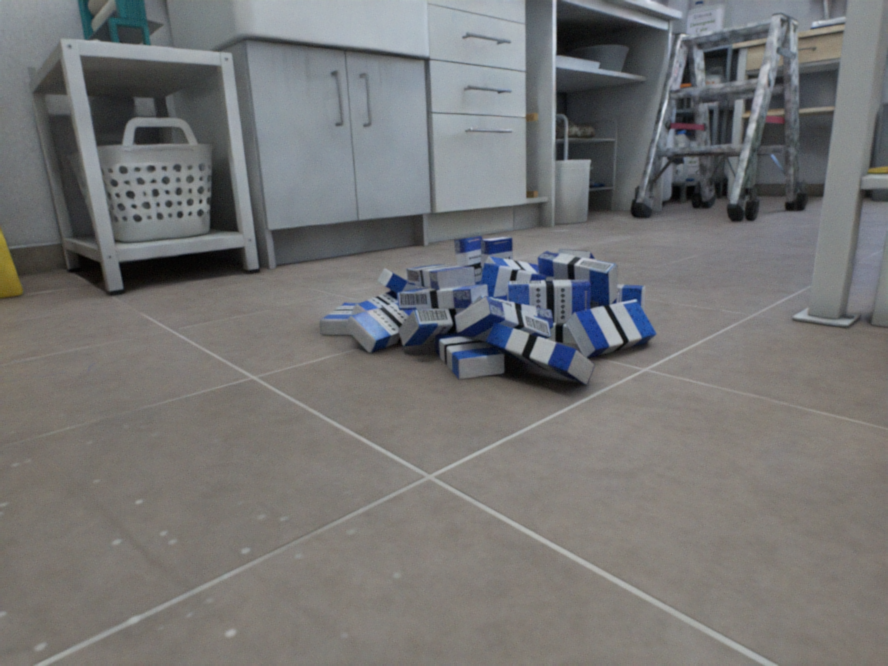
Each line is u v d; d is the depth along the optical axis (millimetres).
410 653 269
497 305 626
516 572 321
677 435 475
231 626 290
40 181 1565
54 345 841
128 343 833
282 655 271
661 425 495
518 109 1971
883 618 273
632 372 624
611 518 367
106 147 1204
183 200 1339
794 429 475
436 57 1694
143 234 1304
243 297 1131
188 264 1644
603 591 303
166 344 819
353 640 278
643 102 2711
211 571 332
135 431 530
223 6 1316
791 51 2193
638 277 1152
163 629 289
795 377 588
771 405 524
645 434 480
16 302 1195
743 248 1478
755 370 613
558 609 292
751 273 1145
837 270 754
